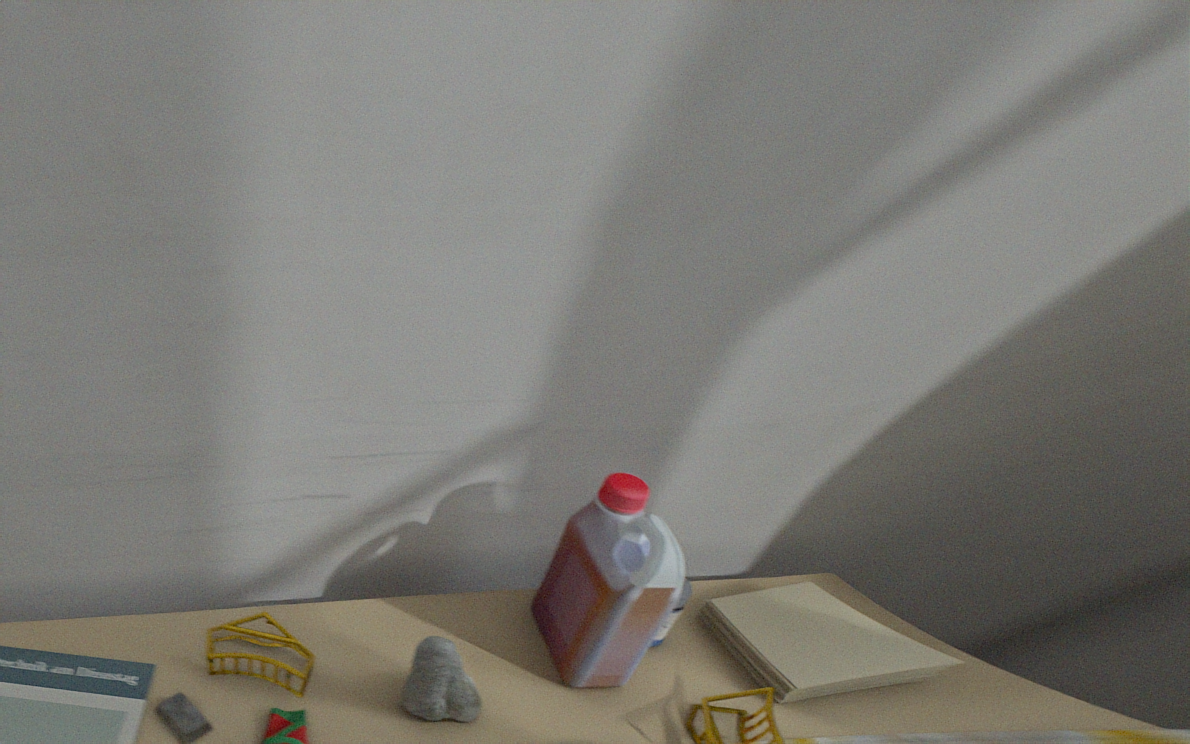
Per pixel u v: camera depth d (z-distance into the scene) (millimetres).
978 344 632
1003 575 847
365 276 534
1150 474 764
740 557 785
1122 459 746
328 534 727
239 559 744
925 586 848
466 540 746
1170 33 529
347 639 707
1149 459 750
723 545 769
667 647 690
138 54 423
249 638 712
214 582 767
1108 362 669
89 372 581
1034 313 624
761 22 464
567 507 719
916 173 535
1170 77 543
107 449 636
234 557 742
